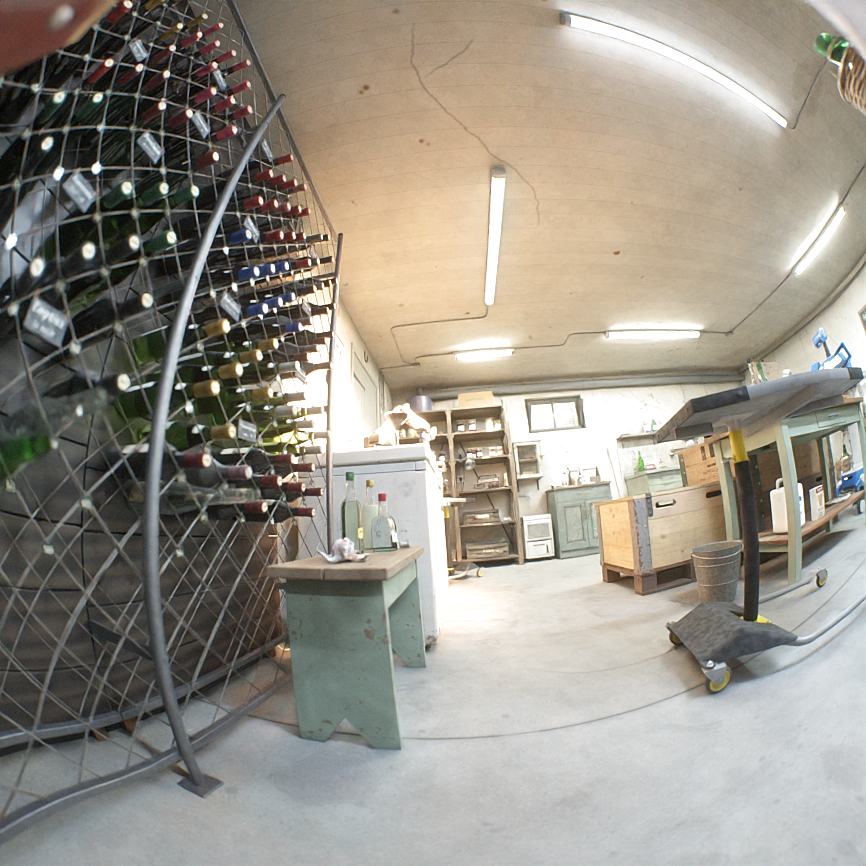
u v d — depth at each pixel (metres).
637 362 3.990
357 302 2.684
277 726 0.627
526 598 1.981
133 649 0.392
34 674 0.184
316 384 2.028
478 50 0.848
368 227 1.925
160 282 0.730
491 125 1.264
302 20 0.591
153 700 0.473
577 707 0.657
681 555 1.548
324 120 1.179
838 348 1.252
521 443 4.045
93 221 0.306
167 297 0.753
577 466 3.836
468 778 0.449
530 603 1.843
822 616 0.433
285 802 0.339
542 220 1.897
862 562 0.448
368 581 0.679
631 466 4.062
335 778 0.446
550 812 0.301
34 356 0.358
